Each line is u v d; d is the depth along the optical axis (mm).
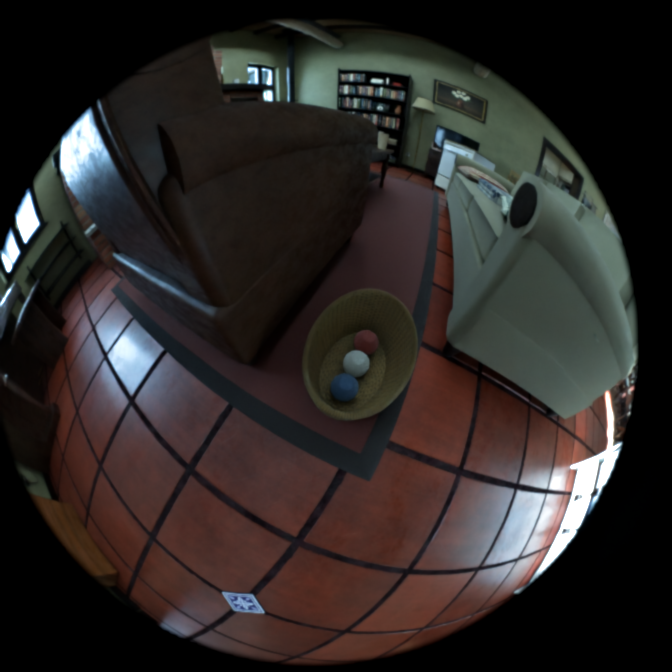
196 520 351
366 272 815
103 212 208
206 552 294
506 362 425
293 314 698
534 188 123
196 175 150
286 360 610
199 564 260
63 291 878
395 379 485
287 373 589
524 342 341
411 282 794
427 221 1157
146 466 412
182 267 265
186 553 274
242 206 249
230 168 185
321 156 331
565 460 278
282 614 171
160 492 377
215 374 582
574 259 114
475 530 291
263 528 365
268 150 210
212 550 302
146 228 196
